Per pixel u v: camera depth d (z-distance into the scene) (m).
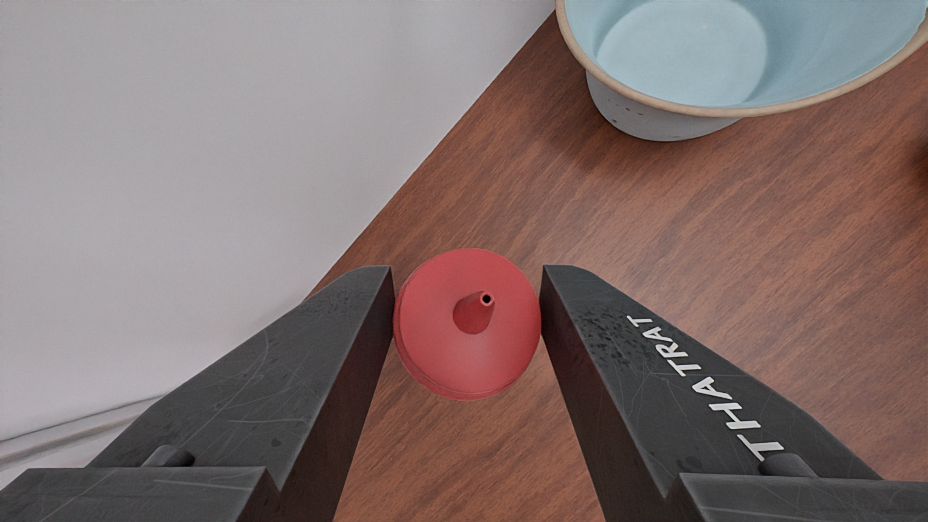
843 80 0.181
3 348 0.196
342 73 0.230
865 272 0.257
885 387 0.245
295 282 0.373
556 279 0.096
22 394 0.226
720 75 0.292
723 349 0.278
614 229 0.316
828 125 0.276
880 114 0.267
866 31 0.198
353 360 0.071
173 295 0.260
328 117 0.248
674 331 0.073
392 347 0.370
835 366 0.255
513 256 0.342
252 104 0.201
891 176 0.260
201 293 0.280
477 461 0.326
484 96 0.376
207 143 0.198
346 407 0.067
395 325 0.105
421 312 0.093
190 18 0.153
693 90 0.298
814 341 0.261
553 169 0.341
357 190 0.336
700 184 0.299
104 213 0.184
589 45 0.260
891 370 0.245
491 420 0.327
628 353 0.066
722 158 0.297
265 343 0.072
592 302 0.084
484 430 0.328
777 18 0.268
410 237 0.381
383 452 0.356
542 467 0.308
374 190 0.358
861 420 0.247
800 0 0.249
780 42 0.266
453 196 0.371
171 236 0.223
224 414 0.055
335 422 0.061
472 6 0.274
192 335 0.310
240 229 0.262
